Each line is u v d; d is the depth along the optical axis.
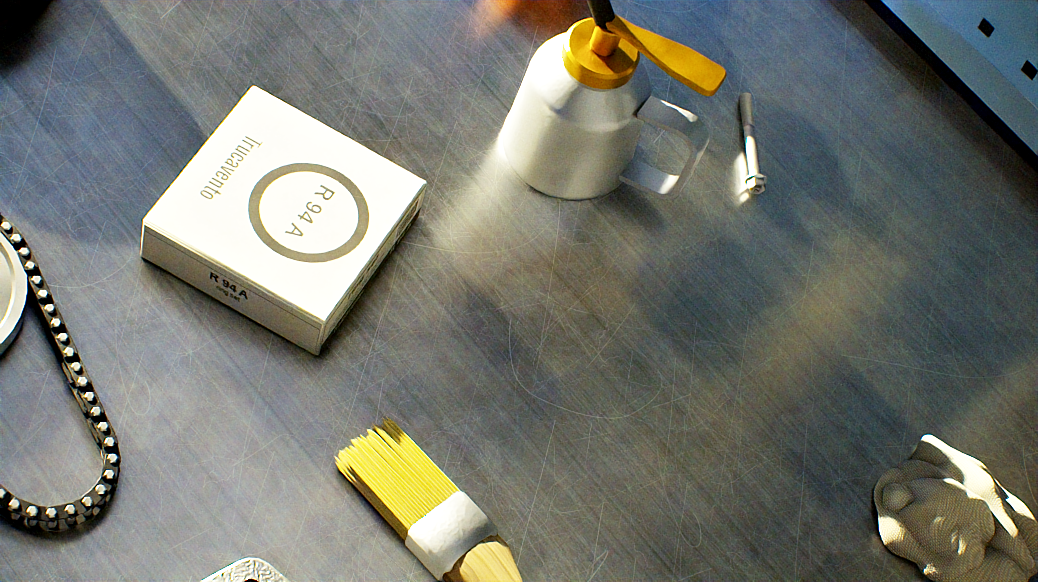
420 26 1.330
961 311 1.294
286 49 1.300
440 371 1.201
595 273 1.257
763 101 1.352
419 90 1.303
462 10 1.344
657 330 1.244
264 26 1.306
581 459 1.189
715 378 1.234
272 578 1.058
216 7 1.307
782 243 1.295
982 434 1.250
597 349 1.229
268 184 1.202
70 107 1.247
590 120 1.225
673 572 1.162
